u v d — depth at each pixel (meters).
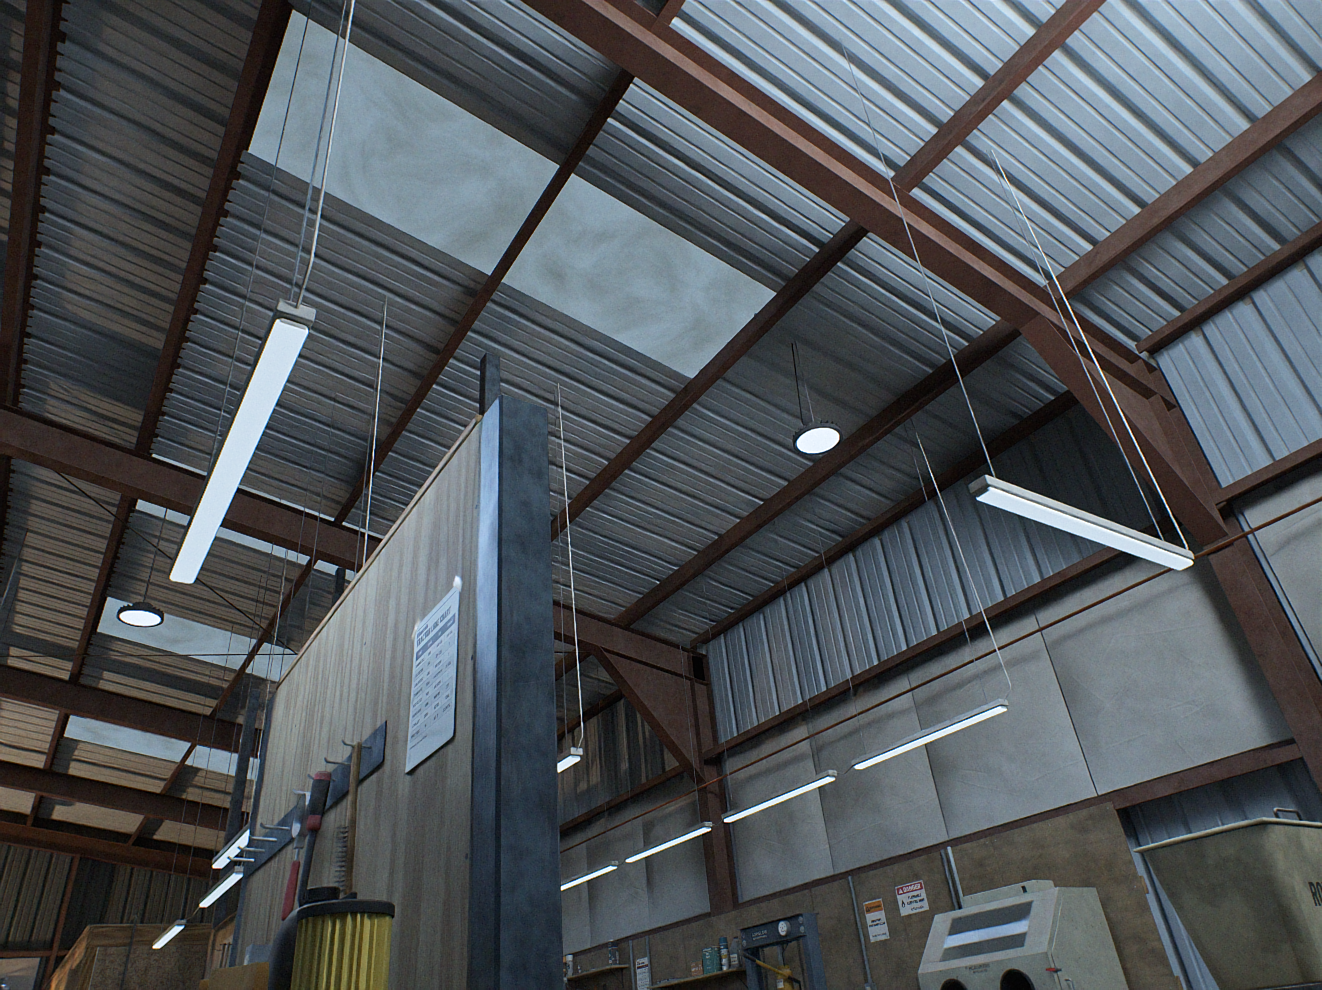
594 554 7.959
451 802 1.381
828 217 5.070
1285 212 4.918
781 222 5.145
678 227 5.167
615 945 8.485
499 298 5.642
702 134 4.703
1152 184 4.820
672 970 7.866
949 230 4.860
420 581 1.774
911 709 6.573
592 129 4.485
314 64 4.515
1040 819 5.344
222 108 4.705
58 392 6.526
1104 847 4.987
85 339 6.091
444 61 4.453
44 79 4.586
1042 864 5.264
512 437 1.603
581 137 4.518
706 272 5.438
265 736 2.692
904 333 5.735
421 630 1.693
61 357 6.240
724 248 5.277
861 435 6.413
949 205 5.011
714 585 8.228
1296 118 4.282
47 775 12.434
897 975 5.919
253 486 7.336
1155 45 4.244
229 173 5.007
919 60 4.349
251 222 5.305
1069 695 5.560
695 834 7.076
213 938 8.489
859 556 7.423
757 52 4.351
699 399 6.291
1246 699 4.706
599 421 6.519
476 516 1.591
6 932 13.942
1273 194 4.835
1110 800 5.024
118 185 5.105
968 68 4.399
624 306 5.681
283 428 6.734
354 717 1.939
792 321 5.687
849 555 7.531
